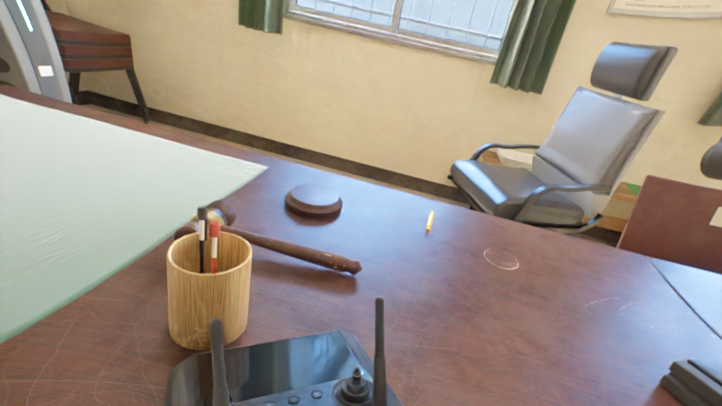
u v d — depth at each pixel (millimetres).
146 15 2825
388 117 2751
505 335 559
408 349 500
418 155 2812
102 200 664
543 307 635
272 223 700
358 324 522
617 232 2735
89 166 756
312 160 2988
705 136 2429
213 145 962
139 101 2852
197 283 402
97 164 768
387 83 2664
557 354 546
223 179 812
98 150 821
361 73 2674
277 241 604
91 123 934
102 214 630
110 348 427
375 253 678
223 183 797
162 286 517
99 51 2481
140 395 388
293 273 589
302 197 757
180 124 3097
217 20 2735
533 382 493
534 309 625
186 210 684
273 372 371
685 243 1172
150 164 810
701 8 2215
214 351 249
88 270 519
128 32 2901
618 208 2678
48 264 519
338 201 777
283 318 506
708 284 815
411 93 2657
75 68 2379
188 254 461
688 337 645
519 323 588
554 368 521
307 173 922
